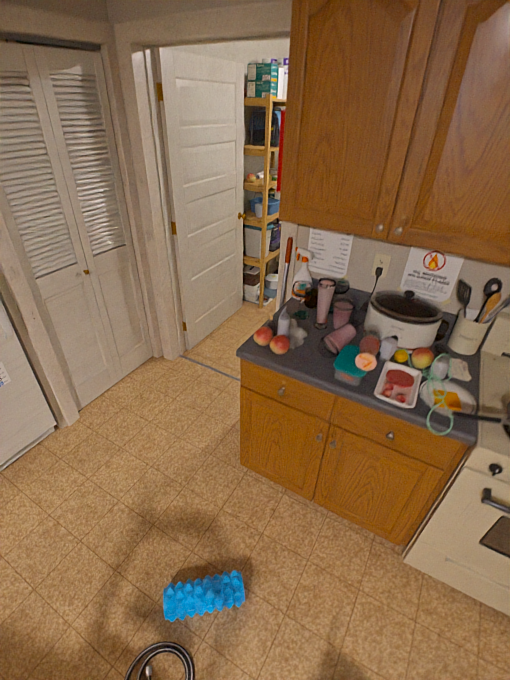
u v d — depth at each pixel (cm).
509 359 141.1
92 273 207.4
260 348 143.6
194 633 134.8
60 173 171.8
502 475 105.7
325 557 160.1
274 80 250.2
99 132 184.0
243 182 298.1
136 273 238.9
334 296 175.7
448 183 103.1
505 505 104.4
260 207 308.5
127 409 234.8
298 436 151.9
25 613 137.7
